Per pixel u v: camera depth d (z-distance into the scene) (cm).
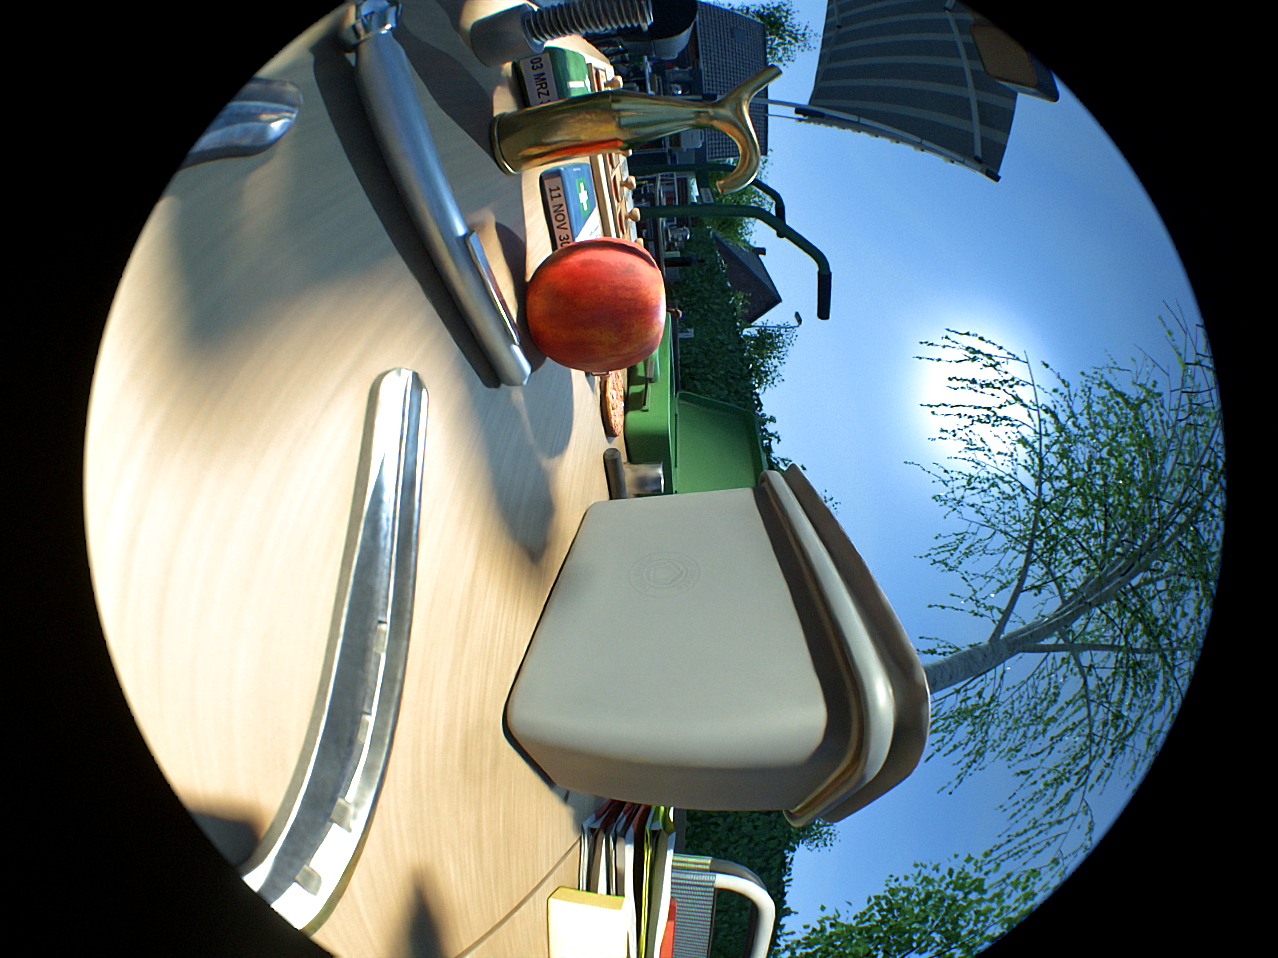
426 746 6.3
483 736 9.0
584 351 13.5
